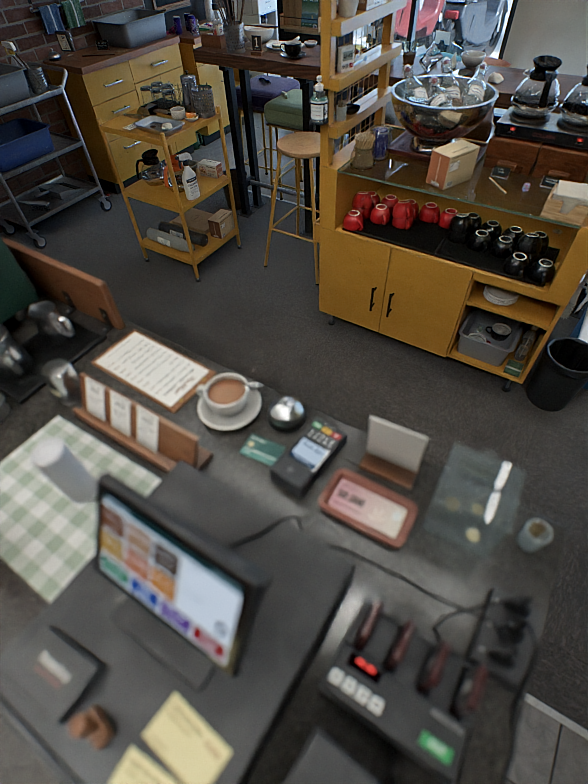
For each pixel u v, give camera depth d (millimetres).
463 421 2076
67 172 3595
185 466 778
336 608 693
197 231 2961
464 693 565
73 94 3184
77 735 487
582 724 1334
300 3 4628
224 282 2851
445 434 2032
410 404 2152
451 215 1942
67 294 1205
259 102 3064
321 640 692
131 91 3372
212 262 3004
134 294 2799
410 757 597
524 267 1706
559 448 1964
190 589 504
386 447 836
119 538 548
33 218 3075
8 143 2748
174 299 2752
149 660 586
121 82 3274
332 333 2502
